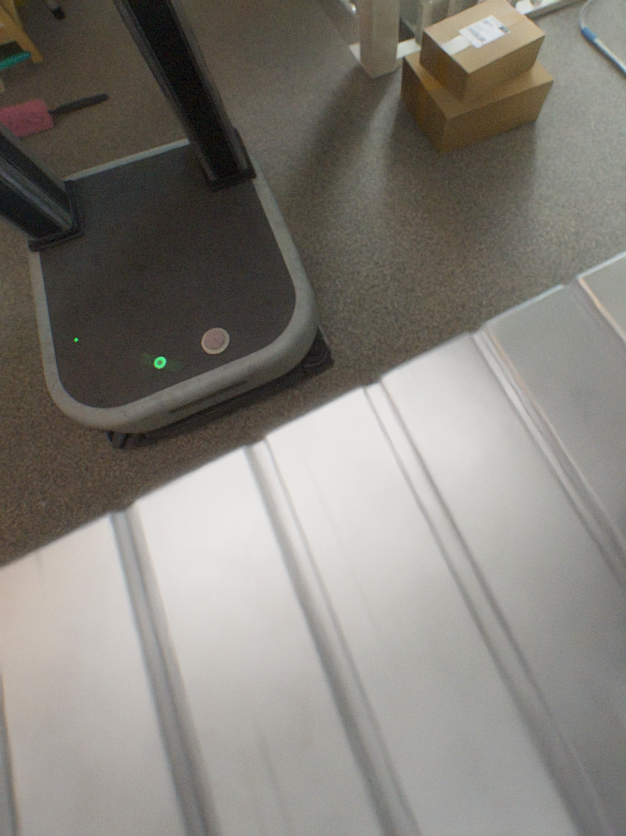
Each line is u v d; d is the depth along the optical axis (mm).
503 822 148
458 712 160
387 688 162
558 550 181
